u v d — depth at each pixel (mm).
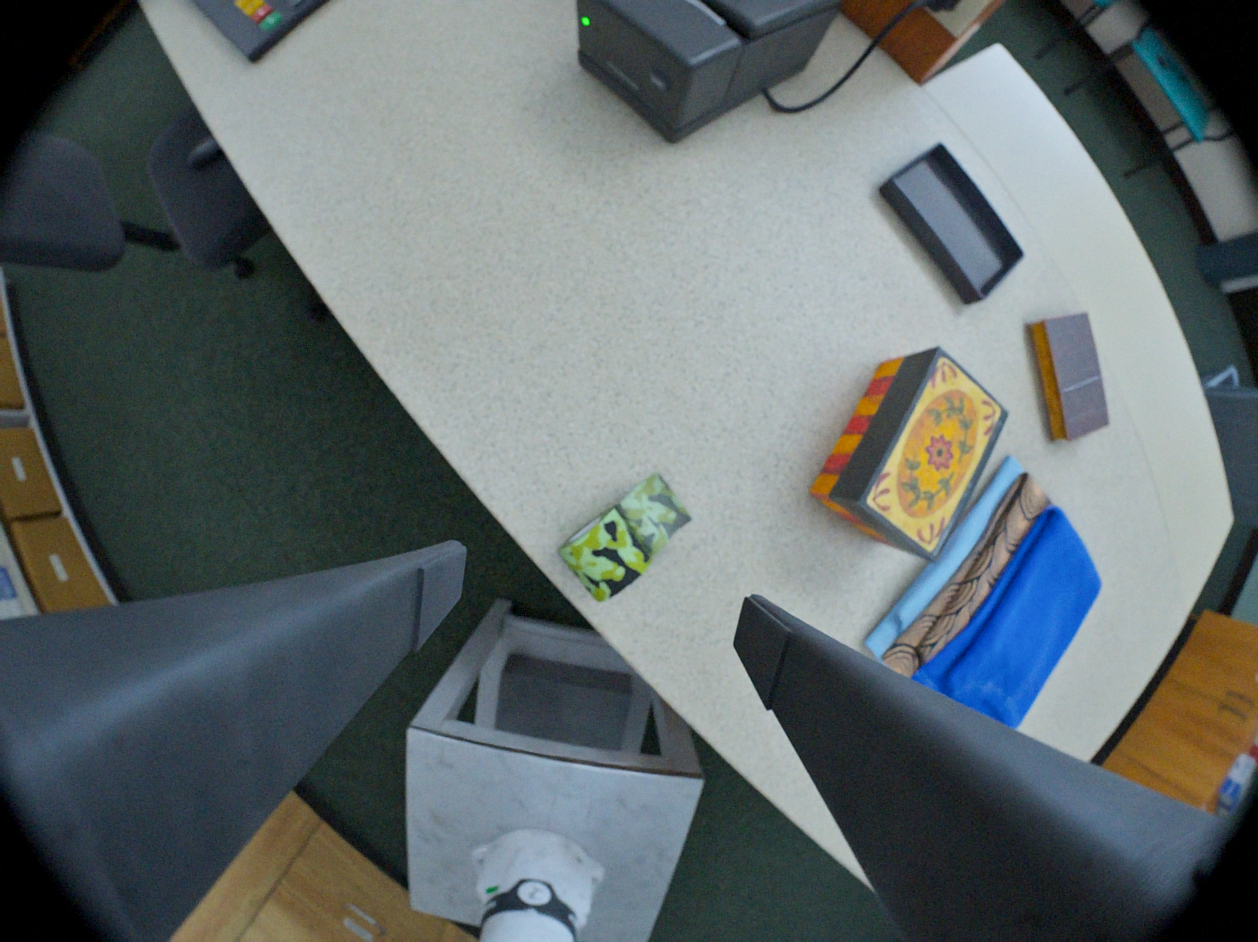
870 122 405
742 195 407
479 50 383
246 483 1129
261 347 1106
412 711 1191
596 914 599
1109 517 449
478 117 390
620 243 406
